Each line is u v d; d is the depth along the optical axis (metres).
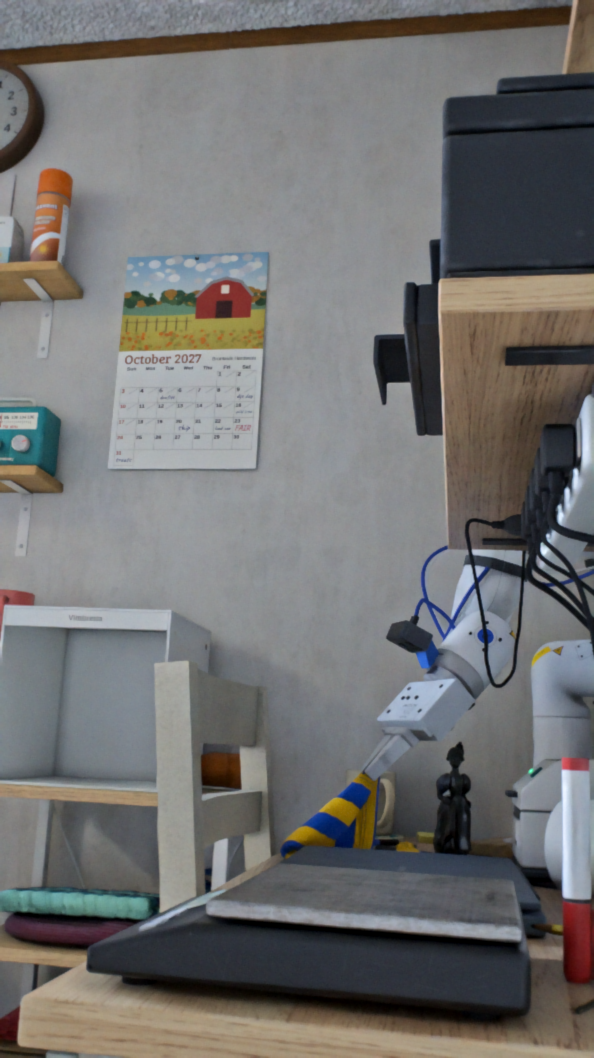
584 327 0.558
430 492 1.689
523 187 0.573
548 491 0.720
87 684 1.676
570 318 0.547
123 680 1.669
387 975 0.499
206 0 1.887
